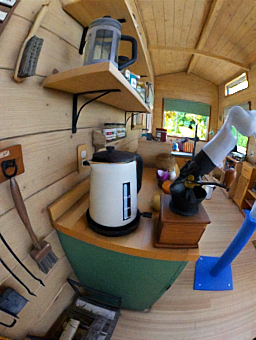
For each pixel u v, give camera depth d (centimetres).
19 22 9.3
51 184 38.8
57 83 27.2
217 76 272.6
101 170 31.8
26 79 21.3
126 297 48.2
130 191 34.8
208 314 38.9
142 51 54.9
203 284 69.9
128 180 33.6
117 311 41.3
